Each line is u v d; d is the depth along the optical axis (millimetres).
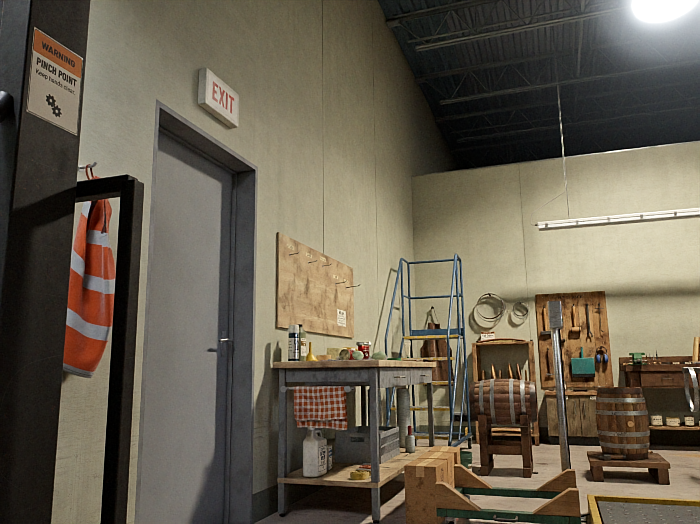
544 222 6532
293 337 3635
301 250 4164
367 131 6048
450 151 11378
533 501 3750
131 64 2580
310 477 3471
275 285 3771
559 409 3427
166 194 3011
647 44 7863
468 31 7504
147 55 2692
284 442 3509
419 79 8516
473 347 6835
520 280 7196
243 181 3640
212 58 3235
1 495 797
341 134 5247
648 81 8883
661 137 10963
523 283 7178
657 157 6918
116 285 951
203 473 3142
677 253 6676
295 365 3534
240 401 3394
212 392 3279
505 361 7094
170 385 2929
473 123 10317
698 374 5885
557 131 10686
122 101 2507
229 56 3417
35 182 888
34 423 855
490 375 7124
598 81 8862
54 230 916
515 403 4733
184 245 3128
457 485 3357
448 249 7557
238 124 3460
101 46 2409
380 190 6362
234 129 3411
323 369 3513
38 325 874
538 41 7724
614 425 4480
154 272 2874
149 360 2792
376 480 3289
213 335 3331
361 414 5015
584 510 3496
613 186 7025
